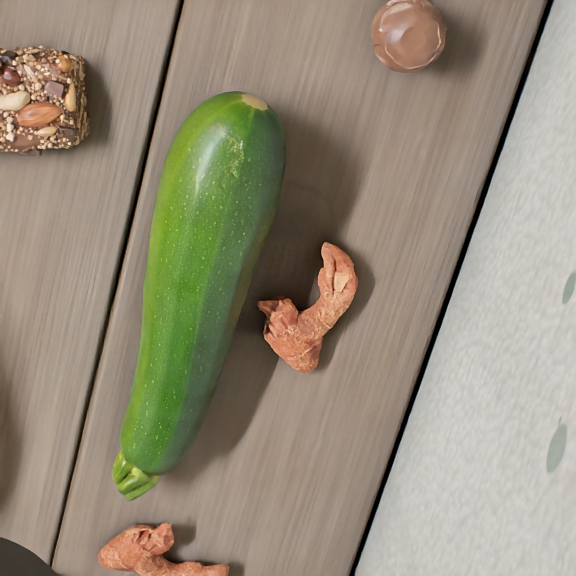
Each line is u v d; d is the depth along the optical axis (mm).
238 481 551
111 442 540
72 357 523
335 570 572
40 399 530
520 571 367
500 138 507
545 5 473
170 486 550
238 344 524
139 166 491
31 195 494
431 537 468
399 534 516
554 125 438
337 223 504
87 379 527
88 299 513
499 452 412
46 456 542
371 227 505
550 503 356
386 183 498
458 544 433
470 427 452
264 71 477
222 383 531
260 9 468
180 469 547
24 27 467
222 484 551
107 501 552
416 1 448
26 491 548
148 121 484
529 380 400
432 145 492
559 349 379
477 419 446
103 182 493
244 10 468
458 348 494
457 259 513
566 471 350
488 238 489
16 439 538
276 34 472
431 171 496
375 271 513
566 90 434
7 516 553
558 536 344
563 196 410
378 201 500
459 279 518
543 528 357
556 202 416
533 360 401
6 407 531
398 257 511
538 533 360
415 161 494
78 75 468
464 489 441
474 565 410
